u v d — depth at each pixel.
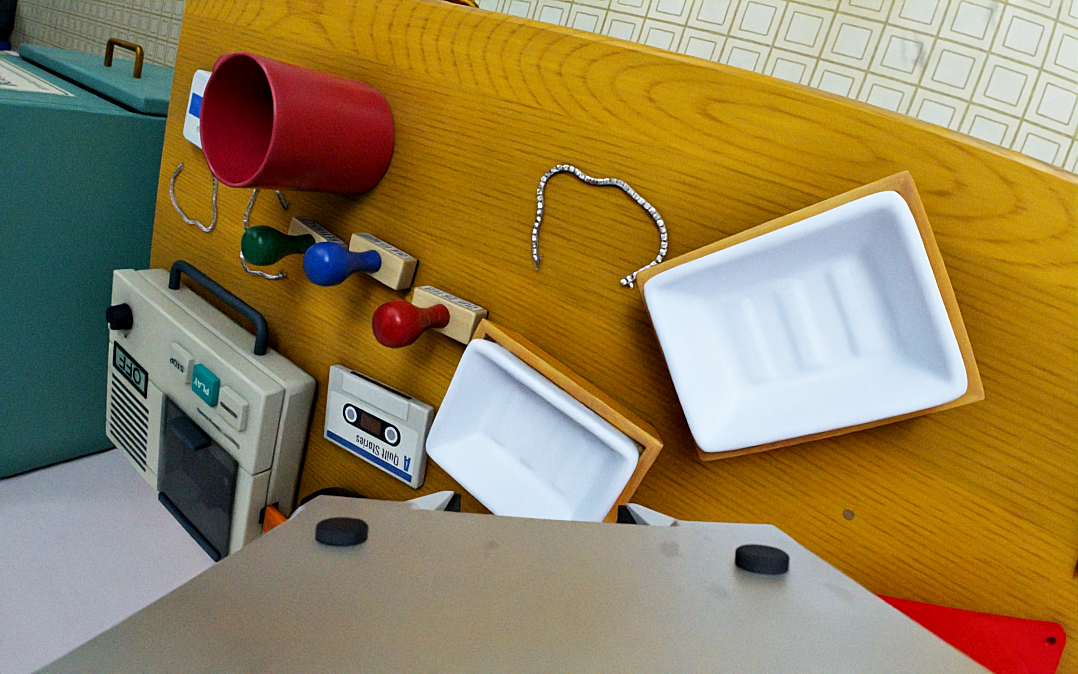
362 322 0.440
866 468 0.273
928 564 0.262
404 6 0.383
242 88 0.369
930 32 0.799
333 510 0.079
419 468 0.415
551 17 1.116
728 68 0.285
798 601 0.054
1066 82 0.712
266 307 0.500
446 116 0.376
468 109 0.367
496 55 0.352
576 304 0.345
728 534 0.078
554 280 0.350
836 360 0.256
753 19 0.929
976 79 0.776
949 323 0.209
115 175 0.581
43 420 0.615
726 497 0.312
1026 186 0.225
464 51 0.363
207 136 0.363
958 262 0.243
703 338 0.278
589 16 1.076
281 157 0.334
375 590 0.053
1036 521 0.235
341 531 0.064
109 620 0.504
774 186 0.281
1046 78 0.726
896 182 0.223
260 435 0.435
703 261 0.255
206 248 0.539
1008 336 0.236
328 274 0.355
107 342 0.648
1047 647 0.229
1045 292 0.226
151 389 0.515
